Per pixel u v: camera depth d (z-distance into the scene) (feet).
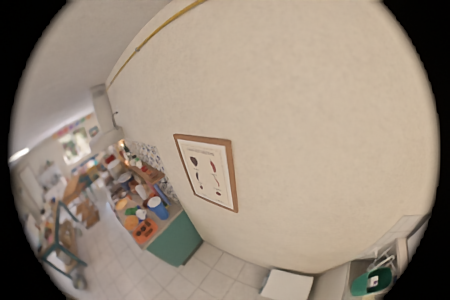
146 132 2.821
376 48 0.298
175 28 1.150
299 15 0.562
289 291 2.078
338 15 0.359
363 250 1.048
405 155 0.406
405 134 0.369
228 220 2.748
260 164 1.554
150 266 3.917
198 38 1.121
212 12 0.870
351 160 0.902
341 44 0.515
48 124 2.534
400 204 0.482
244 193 1.973
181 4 0.902
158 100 2.001
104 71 2.406
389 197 0.633
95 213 6.208
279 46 0.826
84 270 2.056
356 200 0.984
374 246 0.845
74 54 0.767
